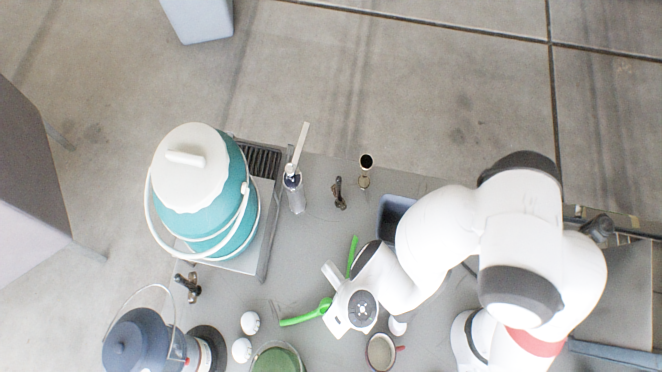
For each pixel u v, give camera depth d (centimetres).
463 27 243.9
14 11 253.6
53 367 176.3
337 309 91.8
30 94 230.0
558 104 222.0
